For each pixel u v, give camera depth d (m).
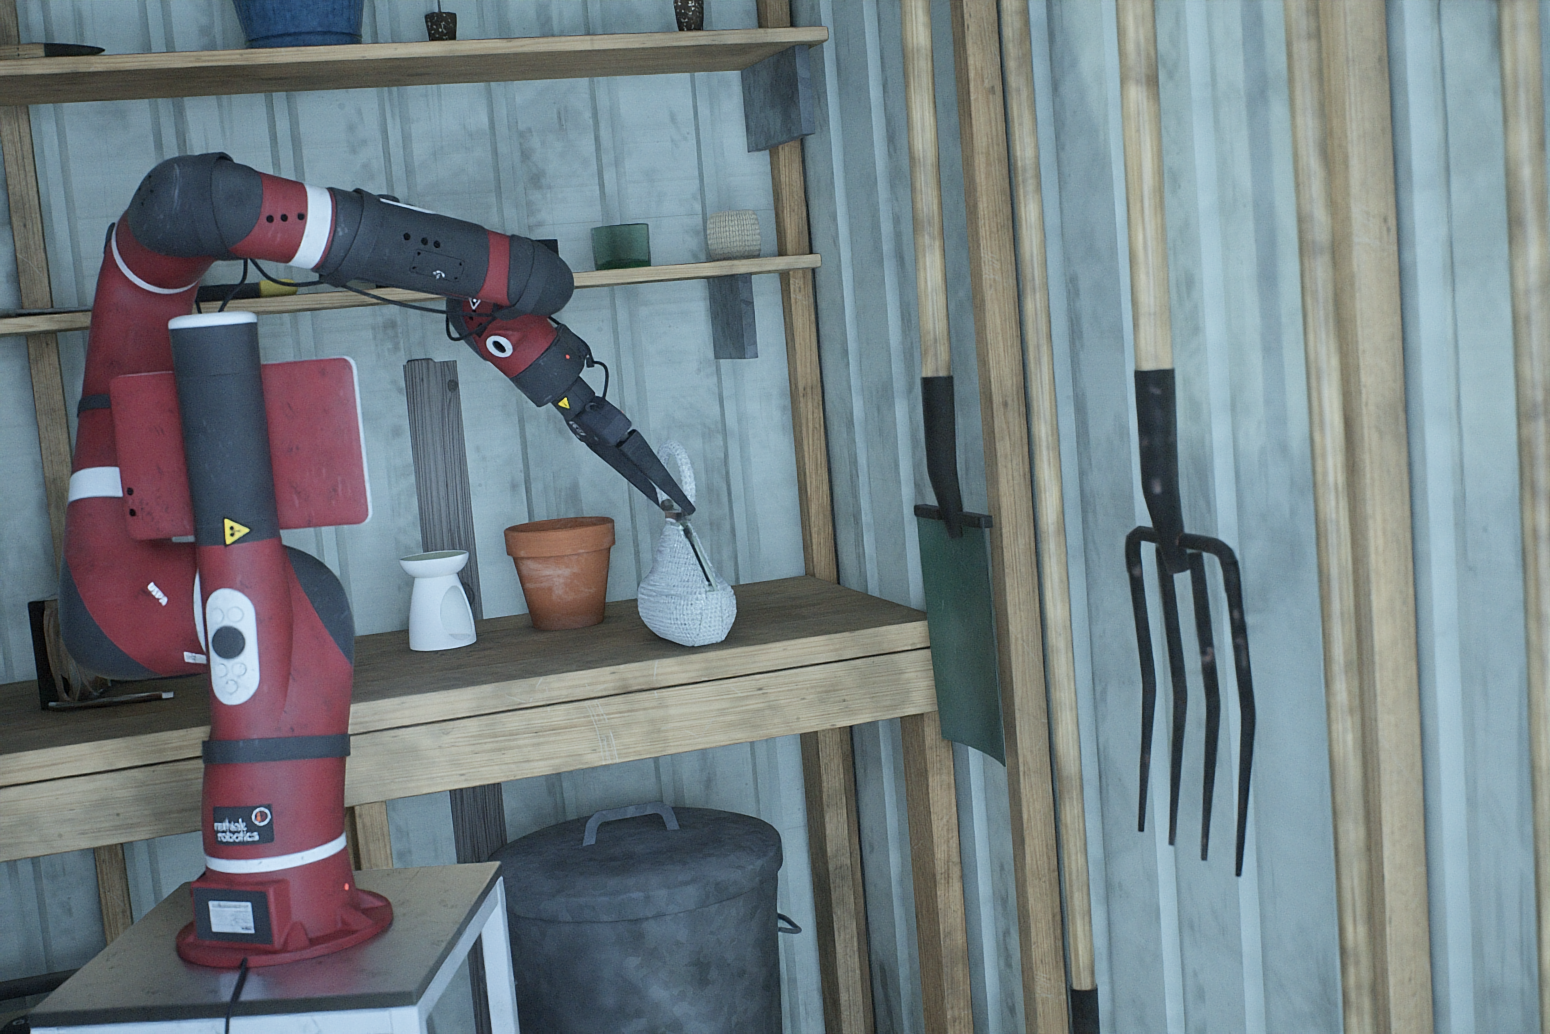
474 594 2.751
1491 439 1.452
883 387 2.626
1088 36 1.968
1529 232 1.238
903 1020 2.854
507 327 2.190
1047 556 1.964
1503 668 1.470
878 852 2.868
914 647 2.376
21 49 2.286
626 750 2.262
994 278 2.173
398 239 2.000
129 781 2.078
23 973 2.591
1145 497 1.729
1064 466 2.142
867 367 2.674
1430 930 1.597
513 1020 2.026
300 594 1.837
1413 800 1.572
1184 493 1.896
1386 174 1.513
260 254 1.947
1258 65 1.686
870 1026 2.963
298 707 1.792
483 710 2.203
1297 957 1.798
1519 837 1.475
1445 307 1.506
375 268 2.001
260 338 2.623
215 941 1.790
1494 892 1.512
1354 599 1.565
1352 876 1.525
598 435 2.261
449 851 2.770
